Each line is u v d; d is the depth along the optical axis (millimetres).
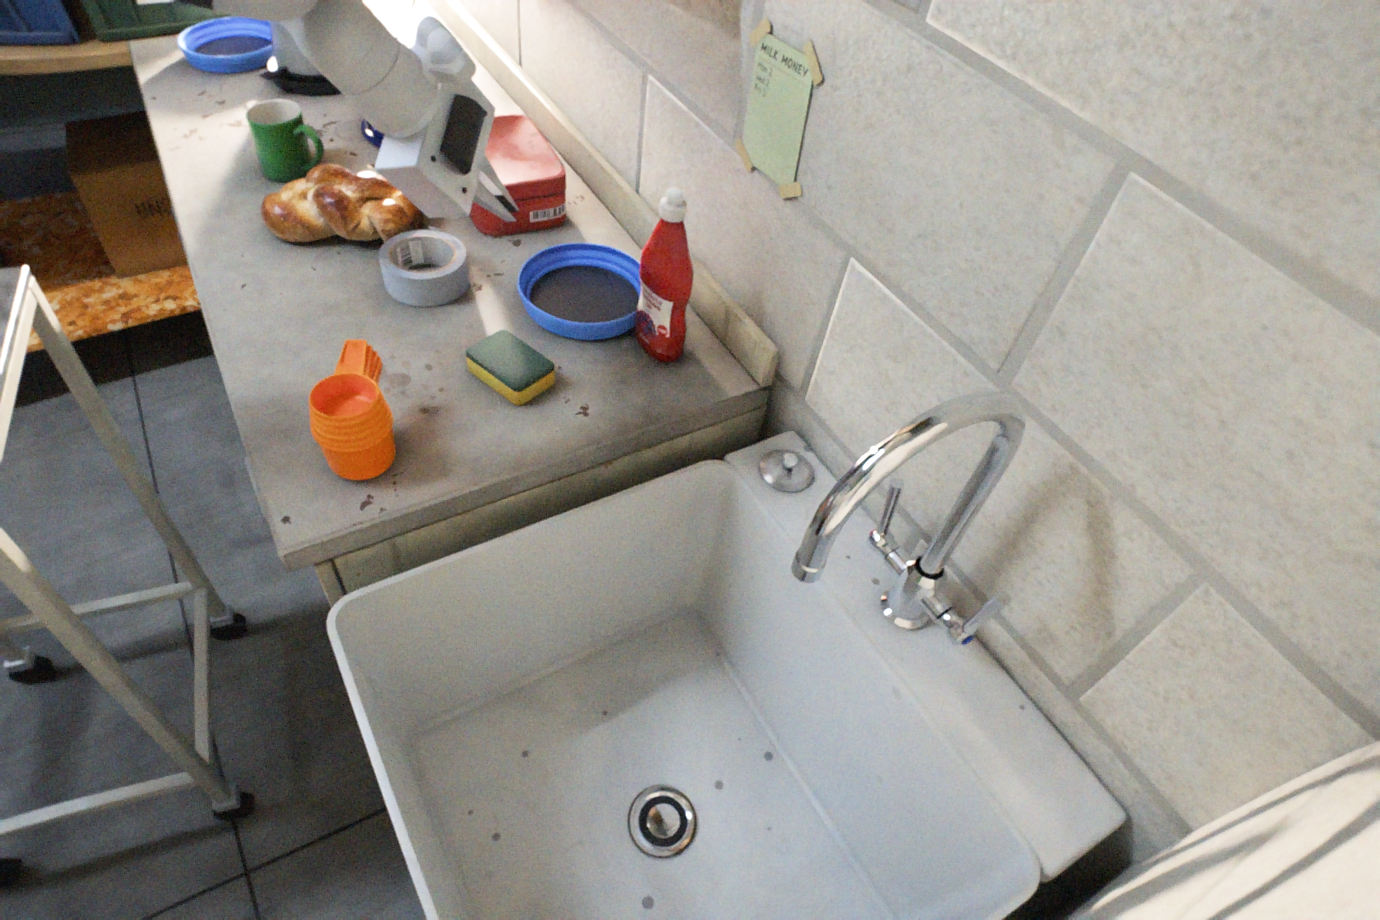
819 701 966
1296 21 453
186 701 1589
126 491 1897
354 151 1299
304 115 1360
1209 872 492
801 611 942
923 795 838
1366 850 351
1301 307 496
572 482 964
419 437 919
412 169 753
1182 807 704
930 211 739
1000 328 713
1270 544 563
